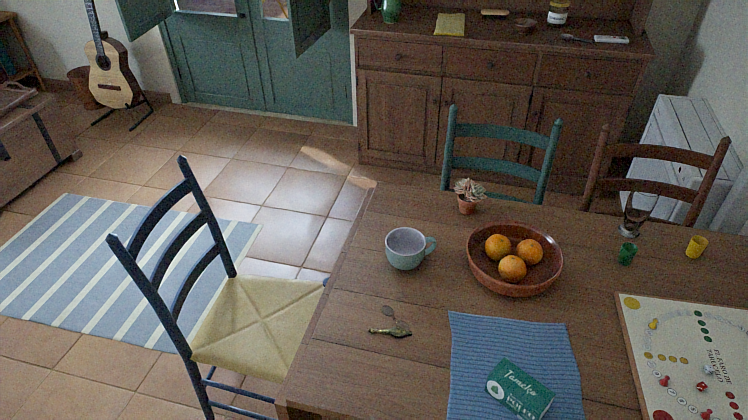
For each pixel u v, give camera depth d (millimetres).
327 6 2988
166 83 3711
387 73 2678
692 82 2455
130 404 1917
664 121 2169
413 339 1239
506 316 1291
